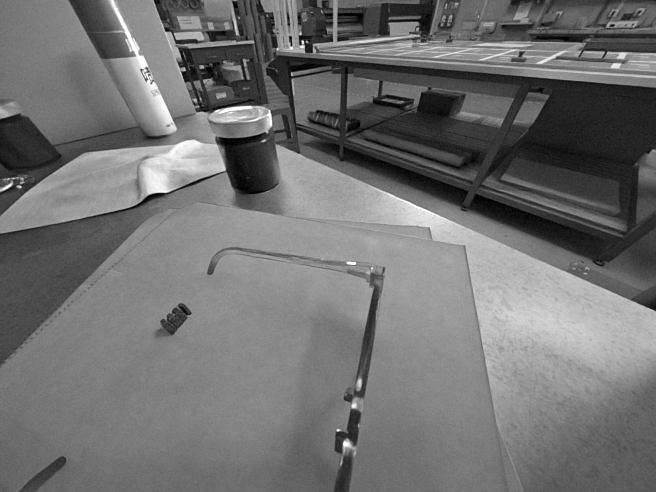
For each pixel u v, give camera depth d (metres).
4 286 0.211
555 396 0.140
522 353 0.158
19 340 0.174
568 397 0.139
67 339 0.154
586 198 1.383
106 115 0.499
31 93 0.419
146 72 0.425
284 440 0.112
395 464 0.105
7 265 0.230
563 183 1.512
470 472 0.102
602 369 0.150
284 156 0.403
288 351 0.141
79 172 0.374
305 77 6.137
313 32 6.758
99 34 0.366
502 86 1.292
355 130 2.423
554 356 0.156
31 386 0.135
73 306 0.171
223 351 0.142
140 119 0.455
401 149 1.993
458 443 0.109
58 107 0.448
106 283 0.184
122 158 0.410
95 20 0.356
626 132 1.672
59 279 0.216
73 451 0.113
